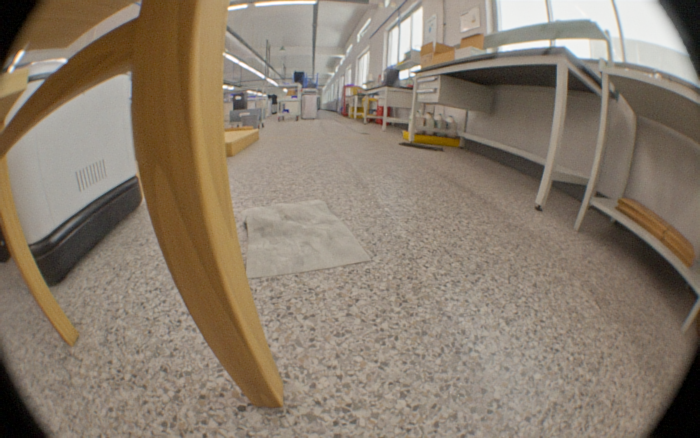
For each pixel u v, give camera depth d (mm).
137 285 360
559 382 198
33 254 171
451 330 344
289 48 11824
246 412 203
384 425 204
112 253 432
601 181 897
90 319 233
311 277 465
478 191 1049
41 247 197
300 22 7841
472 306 392
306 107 5728
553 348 264
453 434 179
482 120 2161
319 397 240
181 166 89
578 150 1069
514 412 183
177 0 53
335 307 395
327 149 1770
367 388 255
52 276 226
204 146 95
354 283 456
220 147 115
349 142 2163
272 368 207
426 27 2929
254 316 173
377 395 245
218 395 215
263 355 181
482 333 330
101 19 52
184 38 64
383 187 1000
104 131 427
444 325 356
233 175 1089
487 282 454
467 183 1160
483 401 215
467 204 879
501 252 564
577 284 406
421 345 321
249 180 1019
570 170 1045
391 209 793
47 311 119
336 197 868
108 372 166
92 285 309
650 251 476
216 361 264
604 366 174
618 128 680
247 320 152
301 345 317
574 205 1011
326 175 1122
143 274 395
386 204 831
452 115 2730
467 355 294
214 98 99
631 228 404
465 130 2385
